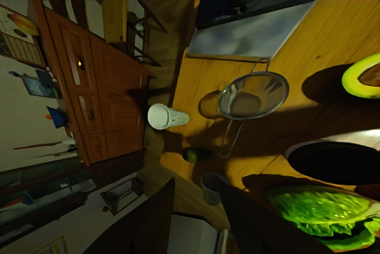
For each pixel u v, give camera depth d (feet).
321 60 0.449
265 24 0.481
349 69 0.365
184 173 1.197
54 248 4.607
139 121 4.096
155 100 4.404
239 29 0.537
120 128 3.577
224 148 0.824
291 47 0.486
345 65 0.420
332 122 0.479
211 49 0.637
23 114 2.613
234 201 0.188
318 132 0.513
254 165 0.730
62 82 2.026
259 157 0.697
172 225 5.115
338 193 0.463
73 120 2.442
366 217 0.393
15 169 2.894
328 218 0.414
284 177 0.648
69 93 2.199
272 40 0.482
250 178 0.772
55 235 5.034
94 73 2.357
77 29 1.884
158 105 0.678
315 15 0.427
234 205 0.182
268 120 0.613
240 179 0.820
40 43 1.945
